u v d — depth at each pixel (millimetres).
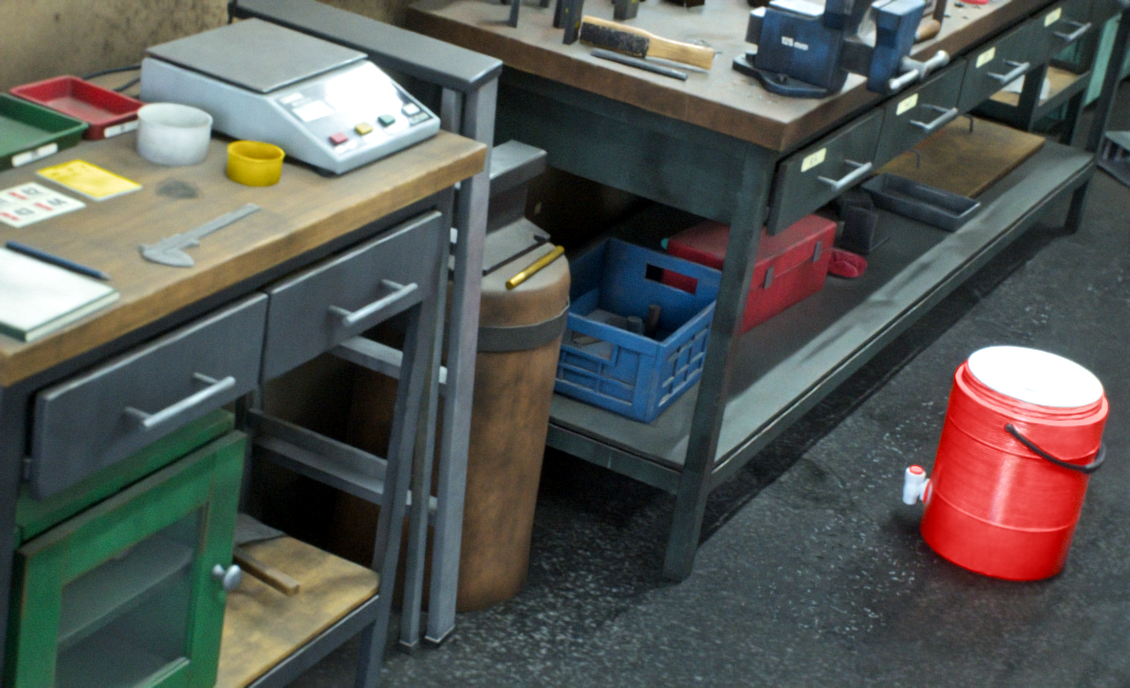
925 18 4429
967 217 5389
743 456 4150
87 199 2813
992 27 4606
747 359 4469
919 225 5341
